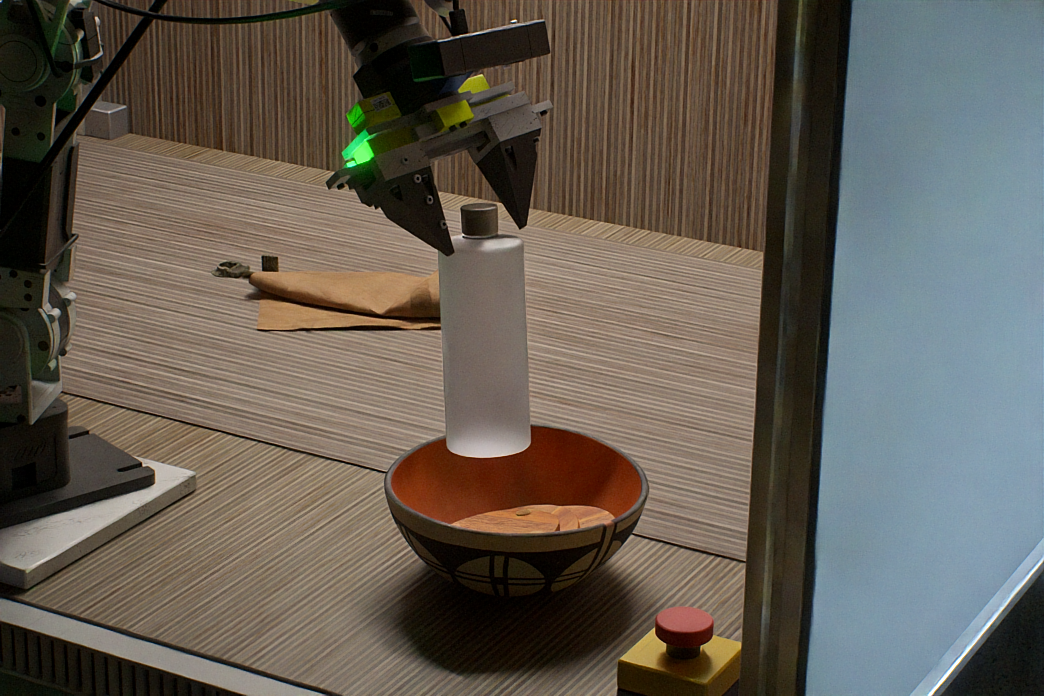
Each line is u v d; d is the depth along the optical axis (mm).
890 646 1698
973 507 1813
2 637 1856
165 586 1901
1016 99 1714
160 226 2712
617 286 2557
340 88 2881
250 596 1888
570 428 2202
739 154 2653
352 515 2028
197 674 1778
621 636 1838
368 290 2474
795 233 1471
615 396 2275
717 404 2261
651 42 2663
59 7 1828
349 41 1816
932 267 1620
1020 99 1722
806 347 1481
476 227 1800
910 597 1717
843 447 1532
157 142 3022
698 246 2689
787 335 1495
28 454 1976
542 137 2767
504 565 1824
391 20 1803
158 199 2802
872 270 1517
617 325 2449
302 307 2475
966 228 1669
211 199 2806
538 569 1829
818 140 1435
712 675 1673
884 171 1502
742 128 2642
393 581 1916
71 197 1947
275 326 2424
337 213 2767
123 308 2468
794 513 1521
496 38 1767
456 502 1972
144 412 2221
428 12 2790
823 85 1423
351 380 2299
